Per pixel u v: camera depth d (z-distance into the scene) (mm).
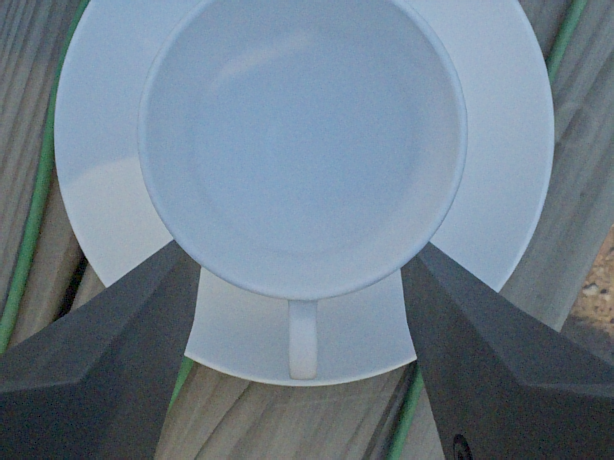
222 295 144
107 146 138
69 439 72
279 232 129
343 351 141
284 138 140
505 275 133
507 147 136
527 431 72
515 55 130
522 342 82
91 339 82
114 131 138
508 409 77
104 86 135
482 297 94
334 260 110
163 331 102
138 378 93
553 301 156
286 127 140
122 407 87
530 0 146
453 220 142
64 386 69
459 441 95
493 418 82
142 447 97
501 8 128
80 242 133
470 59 136
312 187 141
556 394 65
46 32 149
